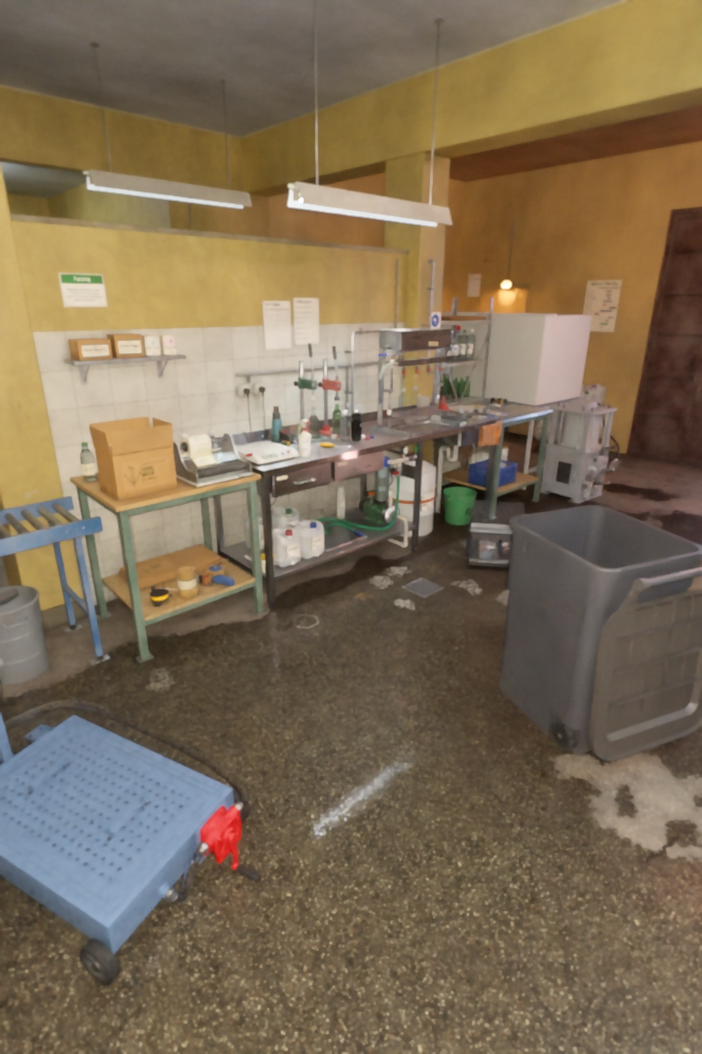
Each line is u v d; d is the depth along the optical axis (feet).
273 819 6.773
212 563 11.403
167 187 13.335
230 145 18.195
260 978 5.182
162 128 16.724
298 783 7.281
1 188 8.342
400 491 14.473
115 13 10.470
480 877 6.105
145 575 10.735
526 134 12.118
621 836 6.585
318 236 21.321
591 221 22.184
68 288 9.614
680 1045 4.732
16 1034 4.776
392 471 13.675
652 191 20.430
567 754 7.777
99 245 9.765
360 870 6.172
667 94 9.793
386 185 14.602
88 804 6.250
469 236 26.215
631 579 6.821
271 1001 5.012
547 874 6.142
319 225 21.220
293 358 13.099
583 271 22.863
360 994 5.067
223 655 9.901
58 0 10.029
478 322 17.157
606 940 5.509
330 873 6.138
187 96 14.699
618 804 7.006
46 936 5.513
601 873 6.156
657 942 5.495
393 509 13.708
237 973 5.219
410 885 6.017
